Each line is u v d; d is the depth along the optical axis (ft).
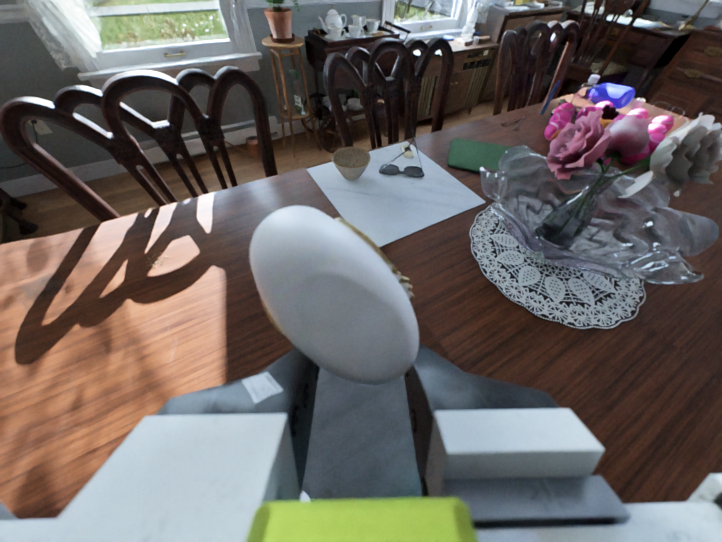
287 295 0.216
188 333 1.515
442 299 1.706
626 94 3.378
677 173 1.171
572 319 1.641
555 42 3.757
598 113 1.261
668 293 1.789
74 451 1.169
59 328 1.510
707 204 2.410
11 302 1.600
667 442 1.258
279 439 0.204
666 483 1.163
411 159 2.710
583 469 0.207
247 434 0.208
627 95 3.393
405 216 2.173
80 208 5.837
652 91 7.972
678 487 1.156
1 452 1.159
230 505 0.164
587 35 8.520
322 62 6.853
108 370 1.380
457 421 0.219
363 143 7.951
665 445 1.250
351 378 0.269
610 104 3.243
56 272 1.743
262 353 1.458
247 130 7.243
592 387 1.401
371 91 2.813
